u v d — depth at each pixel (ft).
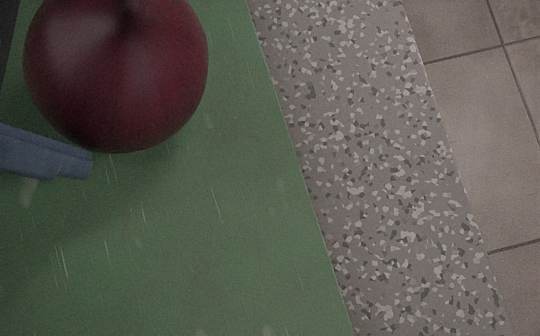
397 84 1.413
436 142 1.387
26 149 1.015
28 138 1.022
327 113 1.394
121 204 1.300
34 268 1.267
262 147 1.335
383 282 1.318
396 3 1.456
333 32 1.436
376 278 1.320
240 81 1.365
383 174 1.368
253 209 1.306
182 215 1.299
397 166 1.373
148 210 1.299
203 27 1.389
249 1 1.446
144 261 1.276
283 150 1.334
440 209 1.355
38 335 1.240
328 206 1.349
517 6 4.843
